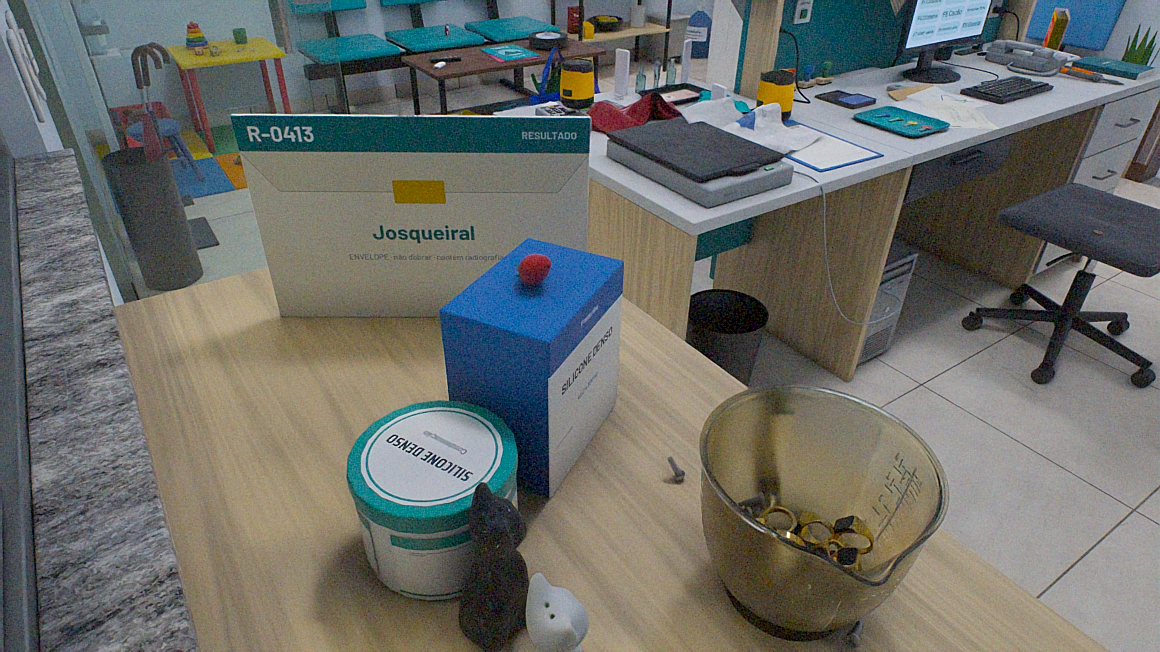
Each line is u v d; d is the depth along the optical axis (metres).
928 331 2.472
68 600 0.406
